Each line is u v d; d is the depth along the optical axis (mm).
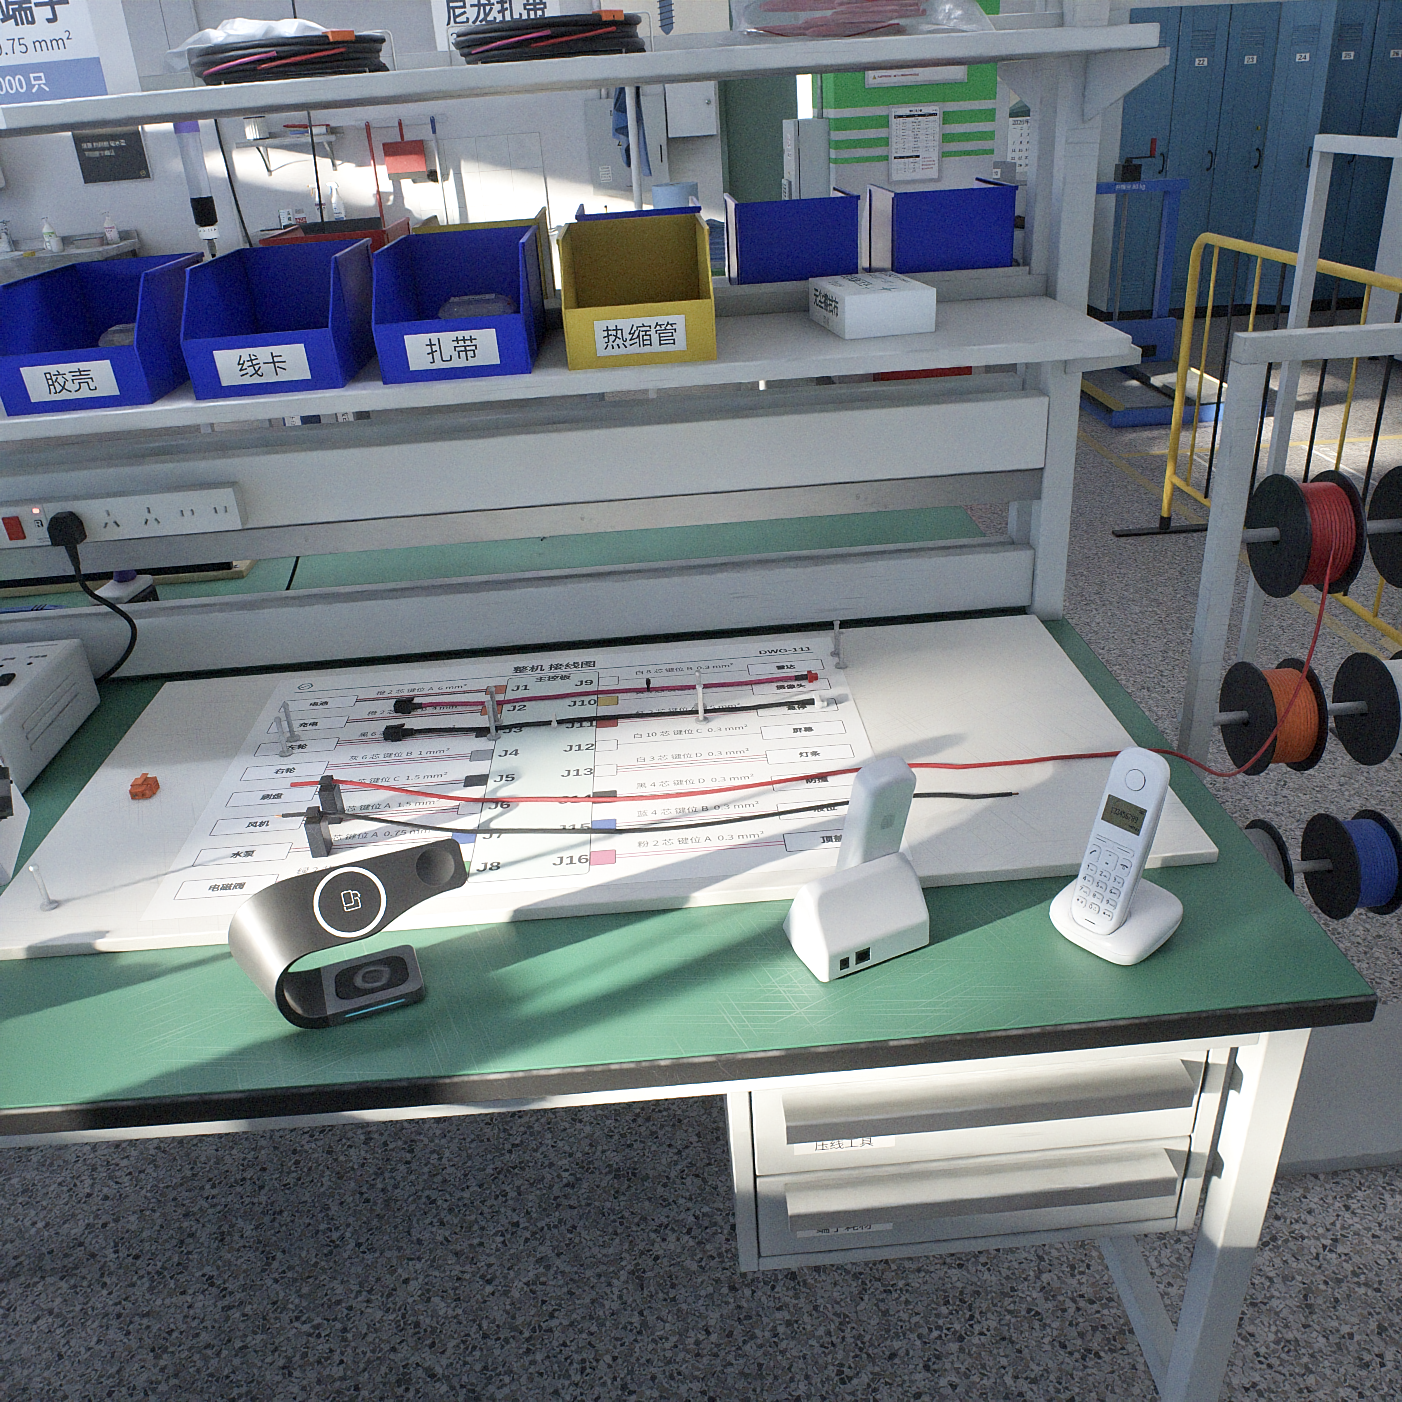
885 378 5377
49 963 1064
